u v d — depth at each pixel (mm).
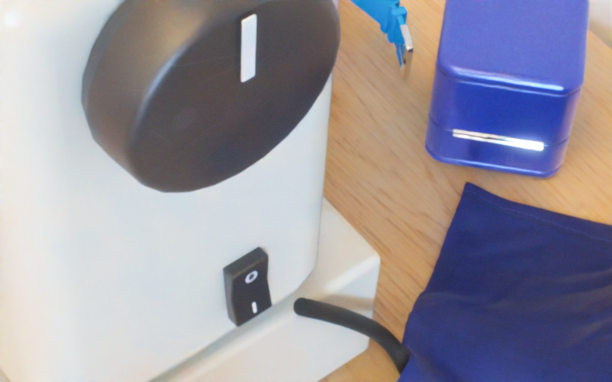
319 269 625
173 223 512
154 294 535
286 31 431
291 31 433
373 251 632
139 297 530
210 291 558
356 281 629
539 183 750
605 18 824
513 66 703
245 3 413
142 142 424
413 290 711
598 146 766
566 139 732
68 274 495
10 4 404
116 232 494
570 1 729
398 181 748
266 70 436
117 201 483
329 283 622
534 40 714
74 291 503
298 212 561
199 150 443
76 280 499
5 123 434
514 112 715
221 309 572
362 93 779
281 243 568
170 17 412
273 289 588
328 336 647
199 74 419
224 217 530
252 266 553
